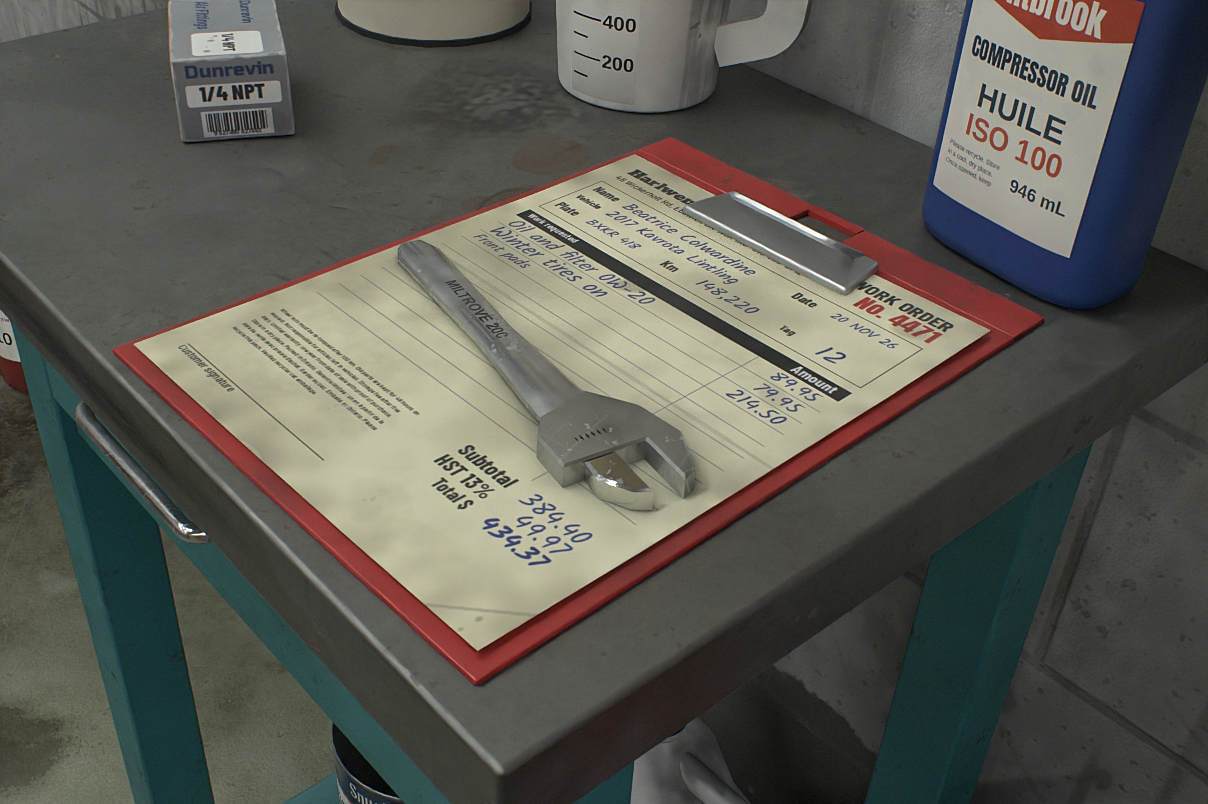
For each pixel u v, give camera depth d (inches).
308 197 25.21
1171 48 20.18
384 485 18.24
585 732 15.54
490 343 20.72
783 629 17.86
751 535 18.07
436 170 26.37
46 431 33.59
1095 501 29.36
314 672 24.45
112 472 34.13
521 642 16.12
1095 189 21.70
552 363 20.48
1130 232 22.27
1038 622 31.96
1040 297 23.28
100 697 60.09
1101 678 31.10
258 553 18.16
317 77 29.76
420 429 19.31
